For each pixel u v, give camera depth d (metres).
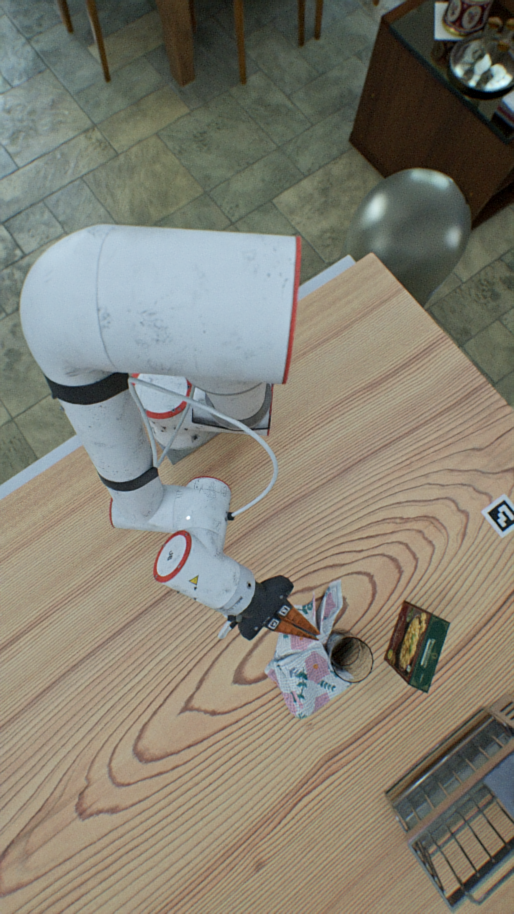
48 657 0.818
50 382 0.367
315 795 0.761
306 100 2.086
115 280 0.268
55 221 1.960
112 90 2.117
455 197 1.096
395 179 1.134
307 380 0.929
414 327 0.952
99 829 0.756
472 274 1.867
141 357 0.297
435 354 0.938
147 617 0.830
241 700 0.796
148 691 0.802
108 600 0.838
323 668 0.796
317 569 0.844
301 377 0.931
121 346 0.290
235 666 0.809
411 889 0.731
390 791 0.761
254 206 1.960
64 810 0.763
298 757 0.774
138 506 0.569
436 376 0.927
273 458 0.474
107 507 0.877
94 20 1.896
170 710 0.794
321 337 0.951
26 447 1.731
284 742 0.780
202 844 0.749
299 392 0.924
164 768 0.774
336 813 0.755
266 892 0.733
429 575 0.838
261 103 2.087
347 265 0.992
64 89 2.122
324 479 0.882
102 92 2.116
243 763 0.774
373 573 0.841
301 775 0.768
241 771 0.771
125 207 1.971
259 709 0.792
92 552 0.859
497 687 0.793
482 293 1.847
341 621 0.823
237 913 0.727
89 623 0.830
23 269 1.909
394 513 0.865
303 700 0.756
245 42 2.169
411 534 0.856
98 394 0.377
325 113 2.067
